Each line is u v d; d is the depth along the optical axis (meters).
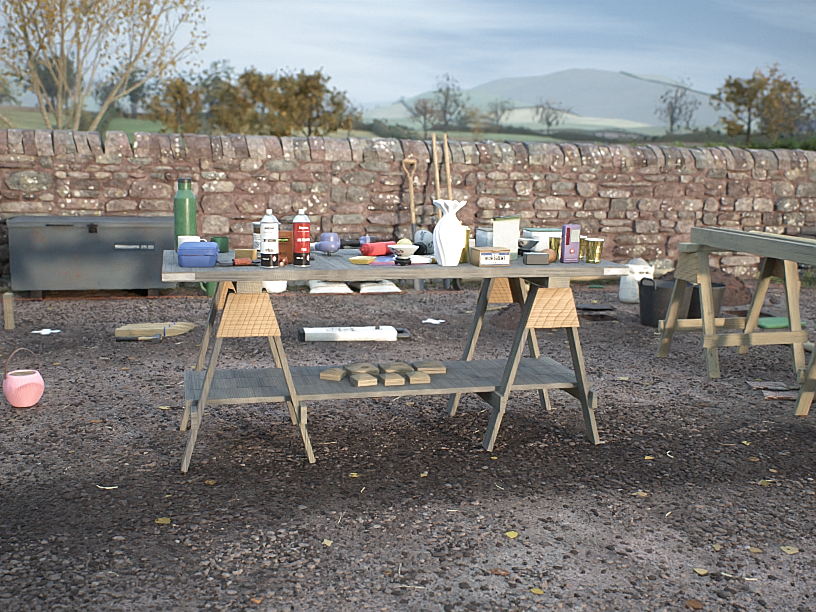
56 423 3.827
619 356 5.384
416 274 3.328
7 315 5.737
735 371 5.052
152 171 7.452
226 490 3.122
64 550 2.638
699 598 2.433
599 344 5.711
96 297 6.992
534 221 8.357
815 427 4.038
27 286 6.728
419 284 7.761
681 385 4.714
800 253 4.167
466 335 5.893
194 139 7.514
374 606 2.359
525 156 8.230
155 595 2.380
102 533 2.764
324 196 7.856
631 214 8.612
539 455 3.578
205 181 7.575
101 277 6.852
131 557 2.610
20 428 3.747
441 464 3.440
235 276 3.159
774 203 9.030
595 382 4.748
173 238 6.937
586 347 5.613
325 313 6.568
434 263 3.495
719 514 3.011
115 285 6.889
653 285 6.230
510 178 8.257
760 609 2.392
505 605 2.382
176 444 3.607
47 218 6.922
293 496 3.081
